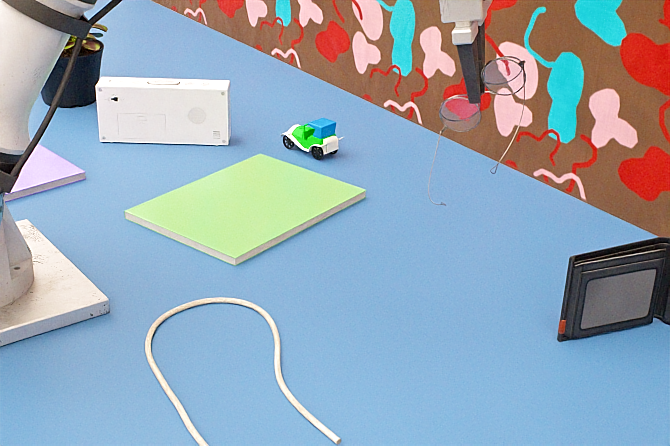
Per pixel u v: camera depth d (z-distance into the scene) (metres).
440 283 1.039
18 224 1.093
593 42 1.158
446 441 0.811
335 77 1.582
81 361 0.896
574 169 1.228
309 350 0.922
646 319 0.971
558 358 0.922
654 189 1.139
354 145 1.369
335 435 0.806
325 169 1.293
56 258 1.028
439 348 0.931
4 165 0.782
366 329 0.957
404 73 1.444
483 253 1.101
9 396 0.848
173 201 1.172
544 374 0.899
